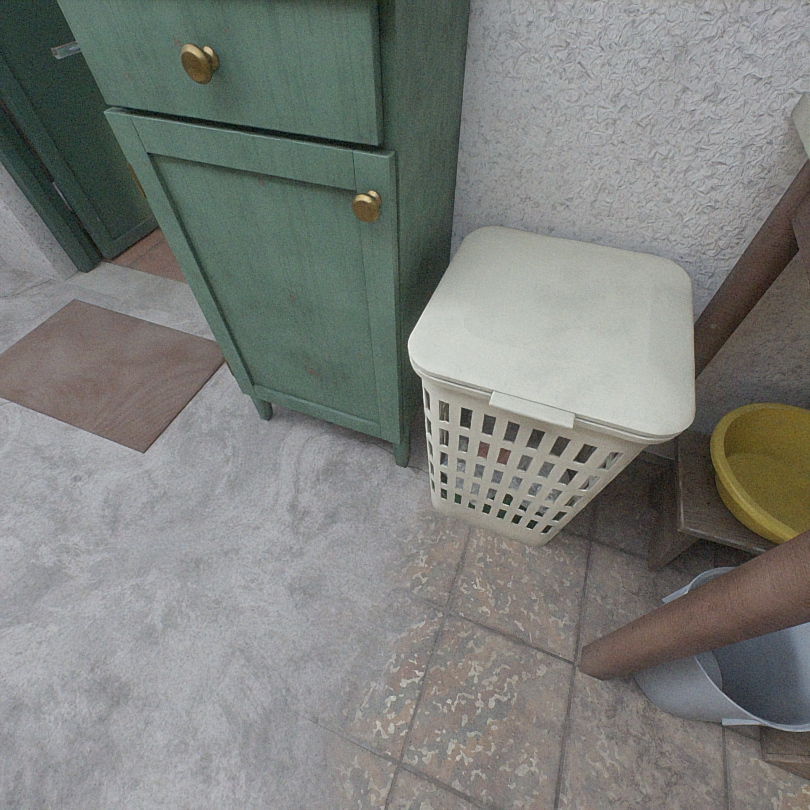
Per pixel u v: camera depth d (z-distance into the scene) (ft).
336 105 1.479
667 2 1.642
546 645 2.680
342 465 3.481
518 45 1.900
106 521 3.213
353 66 1.370
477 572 2.955
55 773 2.334
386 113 1.501
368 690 2.548
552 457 2.050
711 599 1.486
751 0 1.563
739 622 1.388
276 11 1.334
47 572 2.990
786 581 1.172
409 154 1.688
